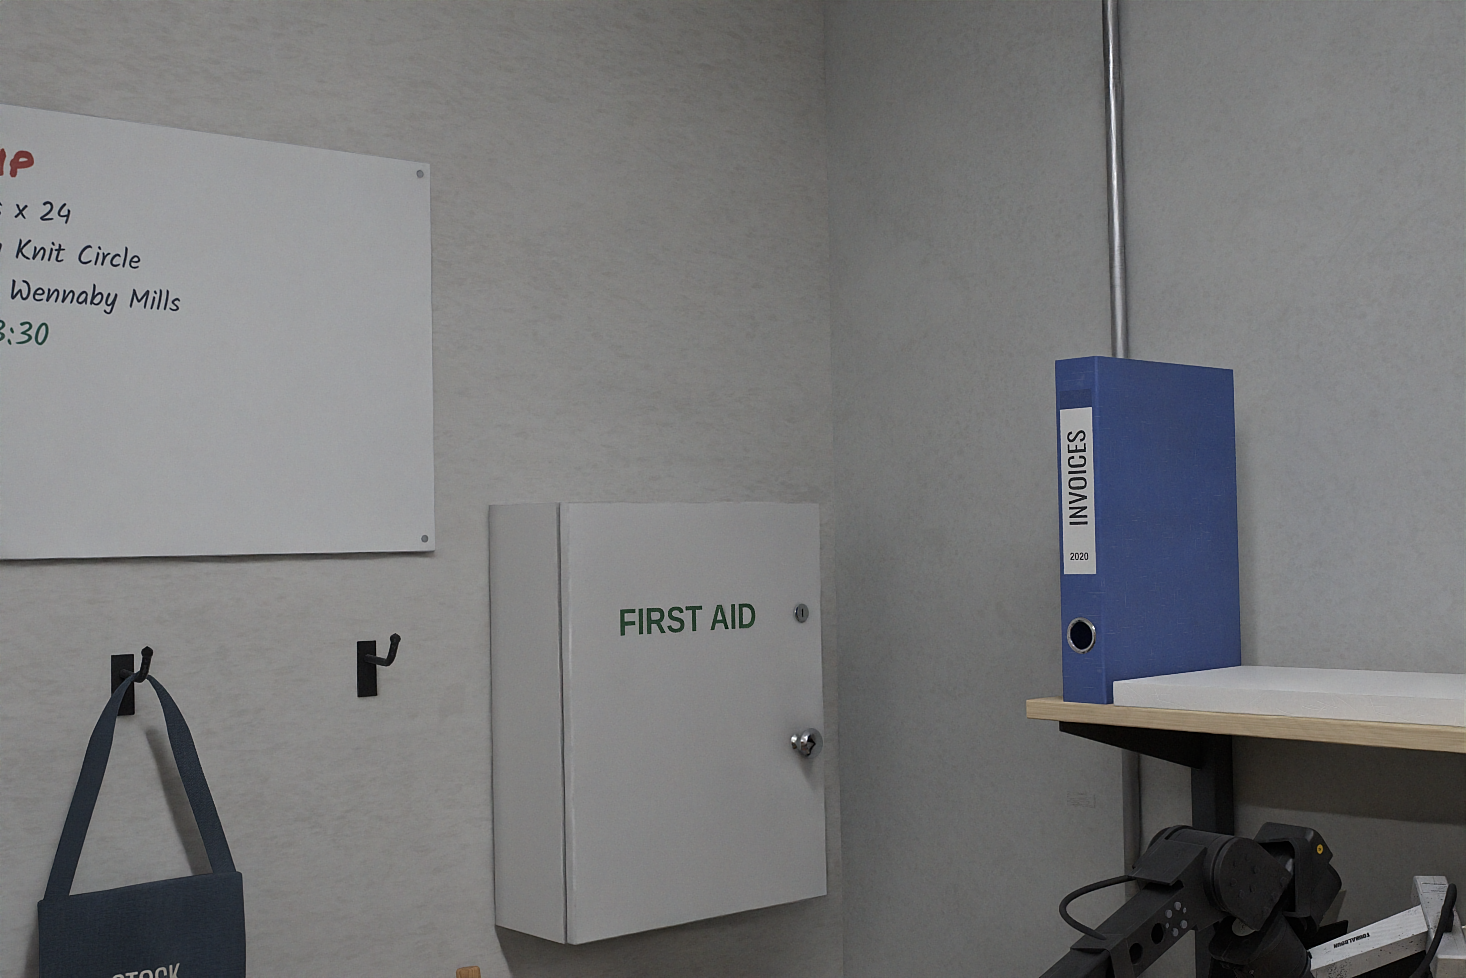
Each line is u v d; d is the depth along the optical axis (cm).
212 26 175.4
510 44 198.3
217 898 167.6
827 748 226.1
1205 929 179.5
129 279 167.9
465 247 193.6
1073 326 198.6
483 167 195.5
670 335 211.8
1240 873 132.6
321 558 181.1
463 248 193.4
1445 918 130.7
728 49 219.4
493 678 192.8
